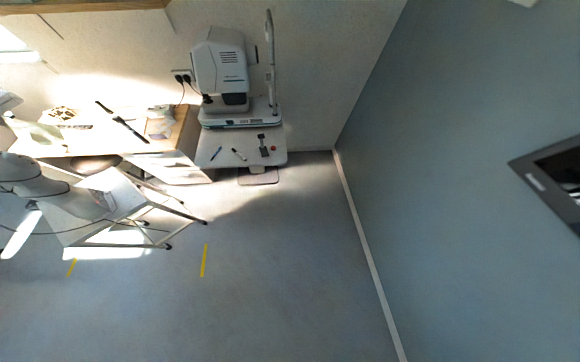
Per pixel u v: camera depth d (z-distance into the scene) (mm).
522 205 465
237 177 1698
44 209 809
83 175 1371
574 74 370
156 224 1500
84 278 1291
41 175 605
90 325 1145
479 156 553
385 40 920
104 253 1382
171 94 1167
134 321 1152
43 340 1110
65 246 719
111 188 863
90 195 755
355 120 1339
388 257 1070
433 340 789
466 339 642
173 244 1409
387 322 1120
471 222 592
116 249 1397
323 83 1144
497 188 515
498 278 531
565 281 405
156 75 1040
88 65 968
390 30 878
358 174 1365
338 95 1240
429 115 714
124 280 1280
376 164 1113
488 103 519
